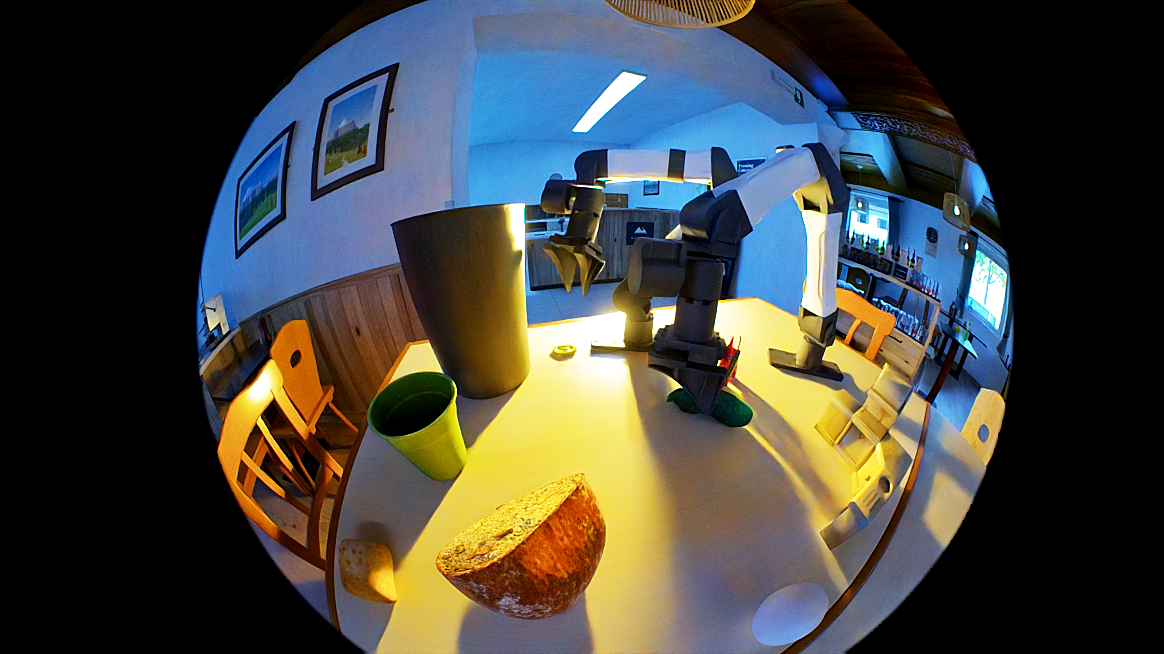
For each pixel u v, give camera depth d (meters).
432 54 0.455
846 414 0.234
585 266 0.450
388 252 0.837
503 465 0.273
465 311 0.292
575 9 0.523
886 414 0.181
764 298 2.545
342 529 0.108
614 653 0.074
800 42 0.538
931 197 1.049
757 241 2.482
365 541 0.102
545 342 0.564
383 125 0.546
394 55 0.346
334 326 0.809
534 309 2.766
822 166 0.220
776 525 0.177
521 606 0.072
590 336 0.592
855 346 1.692
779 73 0.923
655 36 0.738
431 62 0.483
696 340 0.312
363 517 0.143
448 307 0.279
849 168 2.548
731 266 2.874
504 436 0.318
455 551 0.102
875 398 0.189
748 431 0.318
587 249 0.419
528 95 2.146
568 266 0.500
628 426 0.345
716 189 0.277
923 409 0.224
